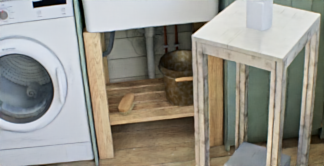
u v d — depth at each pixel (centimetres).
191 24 303.7
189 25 303.8
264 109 260.1
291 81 254.4
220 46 182.9
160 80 301.2
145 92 291.8
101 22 238.1
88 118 261.1
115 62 310.0
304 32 185.3
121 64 310.9
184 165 264.8
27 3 229.9
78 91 252.1
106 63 301.7
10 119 252.2
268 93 256.2
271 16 188.6
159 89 293.4
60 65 243.5
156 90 292.7
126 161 270.2
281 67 172.6
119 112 278.0
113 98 288.8
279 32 186.3
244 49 177.9
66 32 238.3
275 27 189.8
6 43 233.7
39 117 252.2
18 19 232.8
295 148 269.2
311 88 208.4
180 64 287.5
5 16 229.3
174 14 239.5
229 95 254.7
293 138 276.2
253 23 188.6
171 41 307.3
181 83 270.4
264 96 256.7
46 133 260.9
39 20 234.6
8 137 260.0
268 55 173.5
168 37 306.0
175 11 238.9
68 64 245.4
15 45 233.9
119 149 279.0
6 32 235.4
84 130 262.0
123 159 271.7
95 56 247.1
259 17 186.2
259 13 185.5
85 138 264.1
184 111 274.4
